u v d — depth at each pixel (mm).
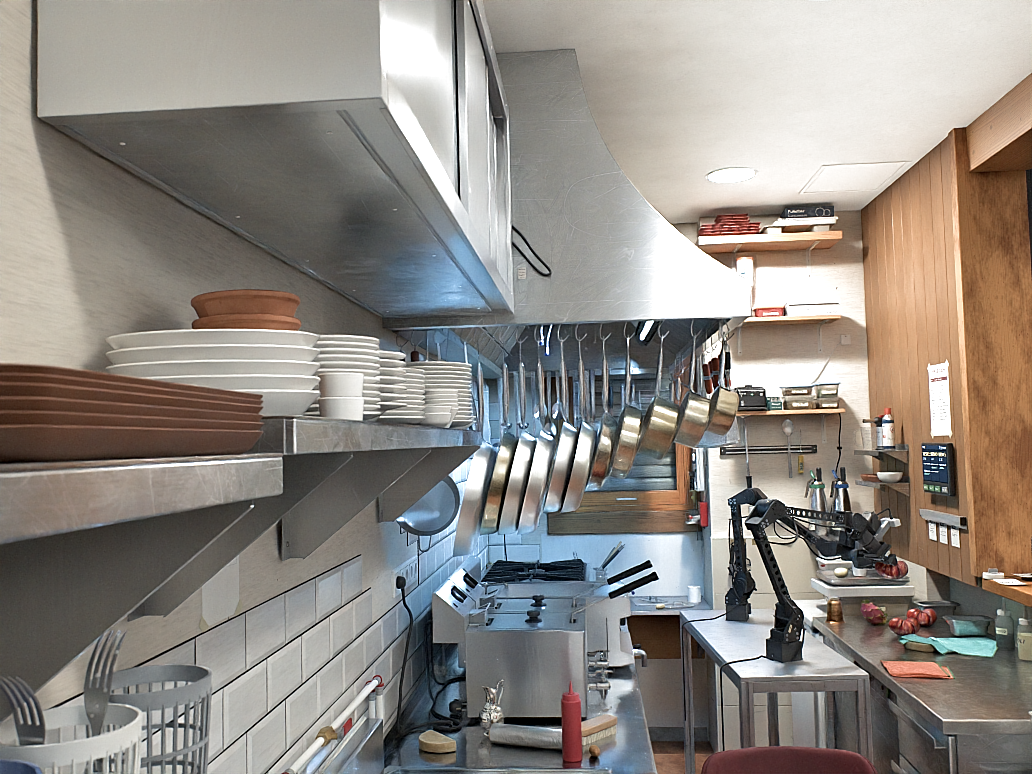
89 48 1015
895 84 3085
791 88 3098
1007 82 3093
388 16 1099
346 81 990
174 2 1010
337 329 2247
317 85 992
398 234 1645
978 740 2542
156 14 1011
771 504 3225
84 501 565
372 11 992
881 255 4495
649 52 2780
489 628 2847
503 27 2588
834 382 4612
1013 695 2763
